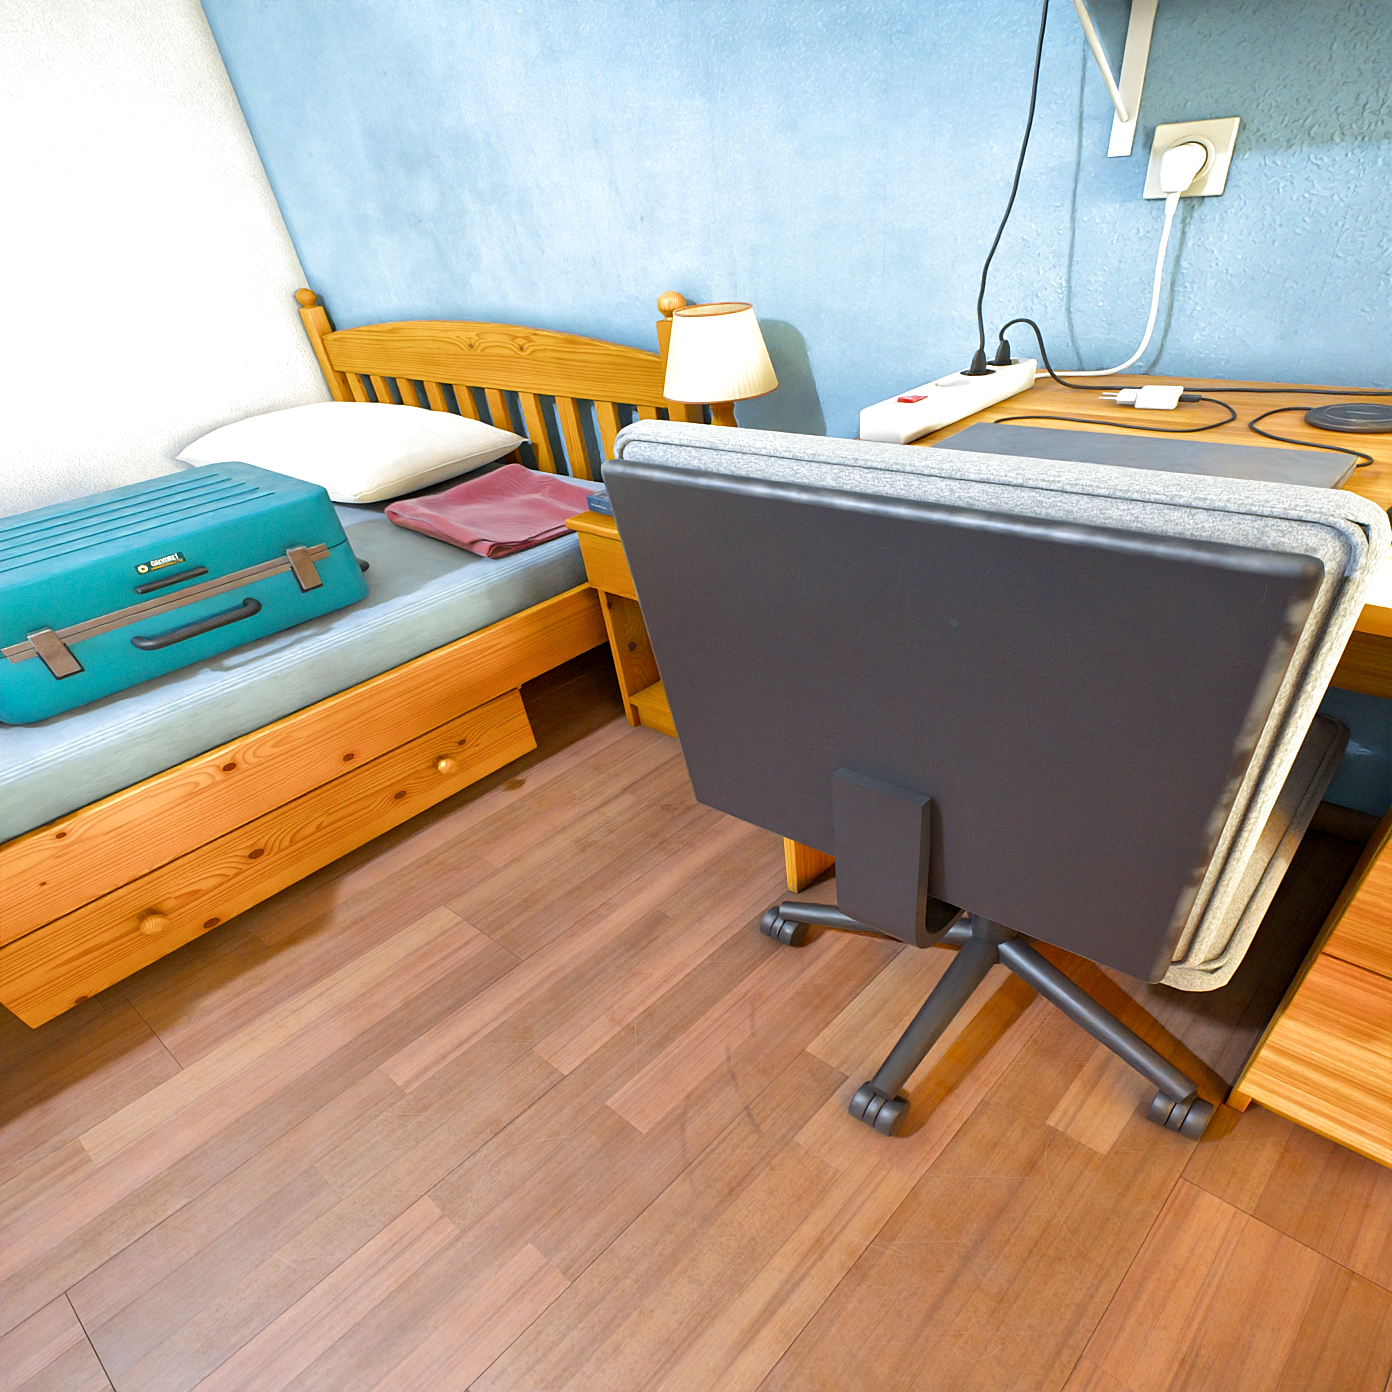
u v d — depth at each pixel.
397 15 1.553
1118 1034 0.968
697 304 1.502
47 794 1.111
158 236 1.983
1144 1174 0.921
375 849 1.495
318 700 1.329
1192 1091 0.918
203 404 2.182
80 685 1.160
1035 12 0.977
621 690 1.689
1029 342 1.188
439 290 1.920
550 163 1.527
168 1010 1.236
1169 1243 0.863
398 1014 1.192
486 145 1.596
